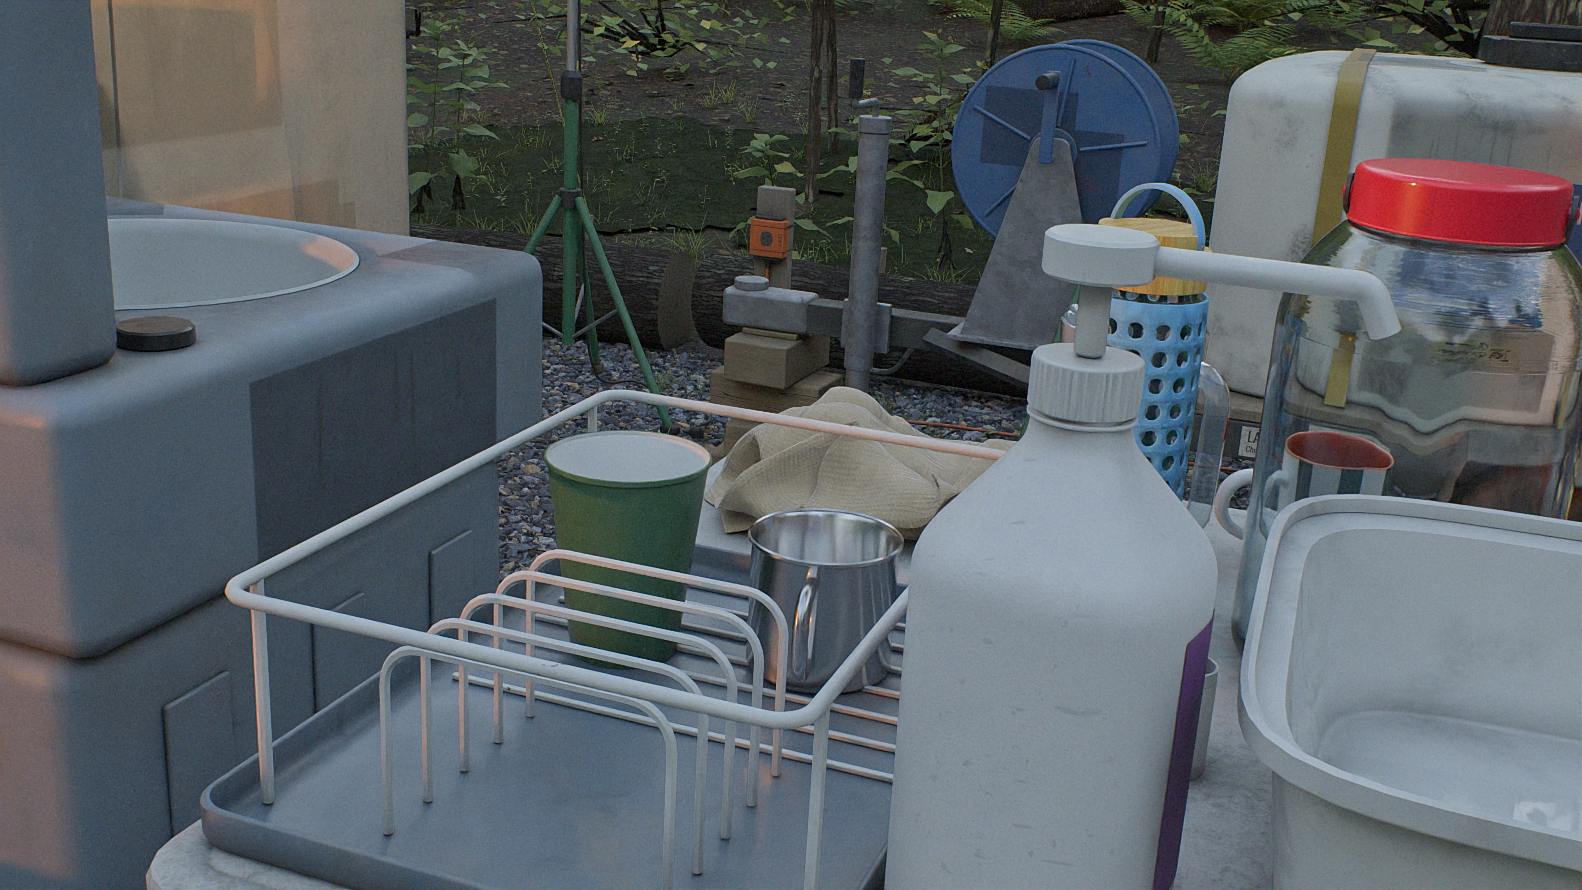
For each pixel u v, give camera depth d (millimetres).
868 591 865
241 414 1006
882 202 3074
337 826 726
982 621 581
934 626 597
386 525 1212
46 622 917
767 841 734
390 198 3885
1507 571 781
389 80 3808
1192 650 595
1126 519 576
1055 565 570
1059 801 584
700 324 4376
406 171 3941
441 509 1278
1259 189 2557
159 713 1000
